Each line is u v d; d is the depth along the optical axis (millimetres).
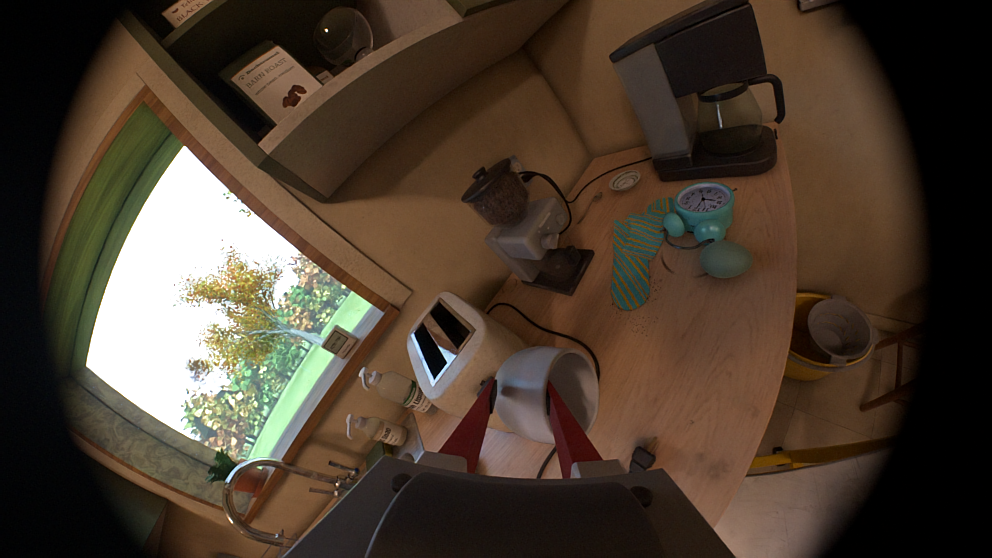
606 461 56
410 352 378
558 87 638
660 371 241
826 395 264
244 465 253
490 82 548
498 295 638
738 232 250
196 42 84
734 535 83
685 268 298
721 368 184
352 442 509
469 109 535
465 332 424
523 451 293
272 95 169
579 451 67
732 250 207
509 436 327
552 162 708
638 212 452
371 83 207
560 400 116
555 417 102
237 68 145
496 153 599
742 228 247
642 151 583
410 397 441
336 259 439
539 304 499
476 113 547
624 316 334
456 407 252
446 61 308
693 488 128
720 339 203
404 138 471
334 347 493
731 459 120
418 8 210
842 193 193
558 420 93
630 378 265
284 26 169
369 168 447
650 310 306
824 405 256
